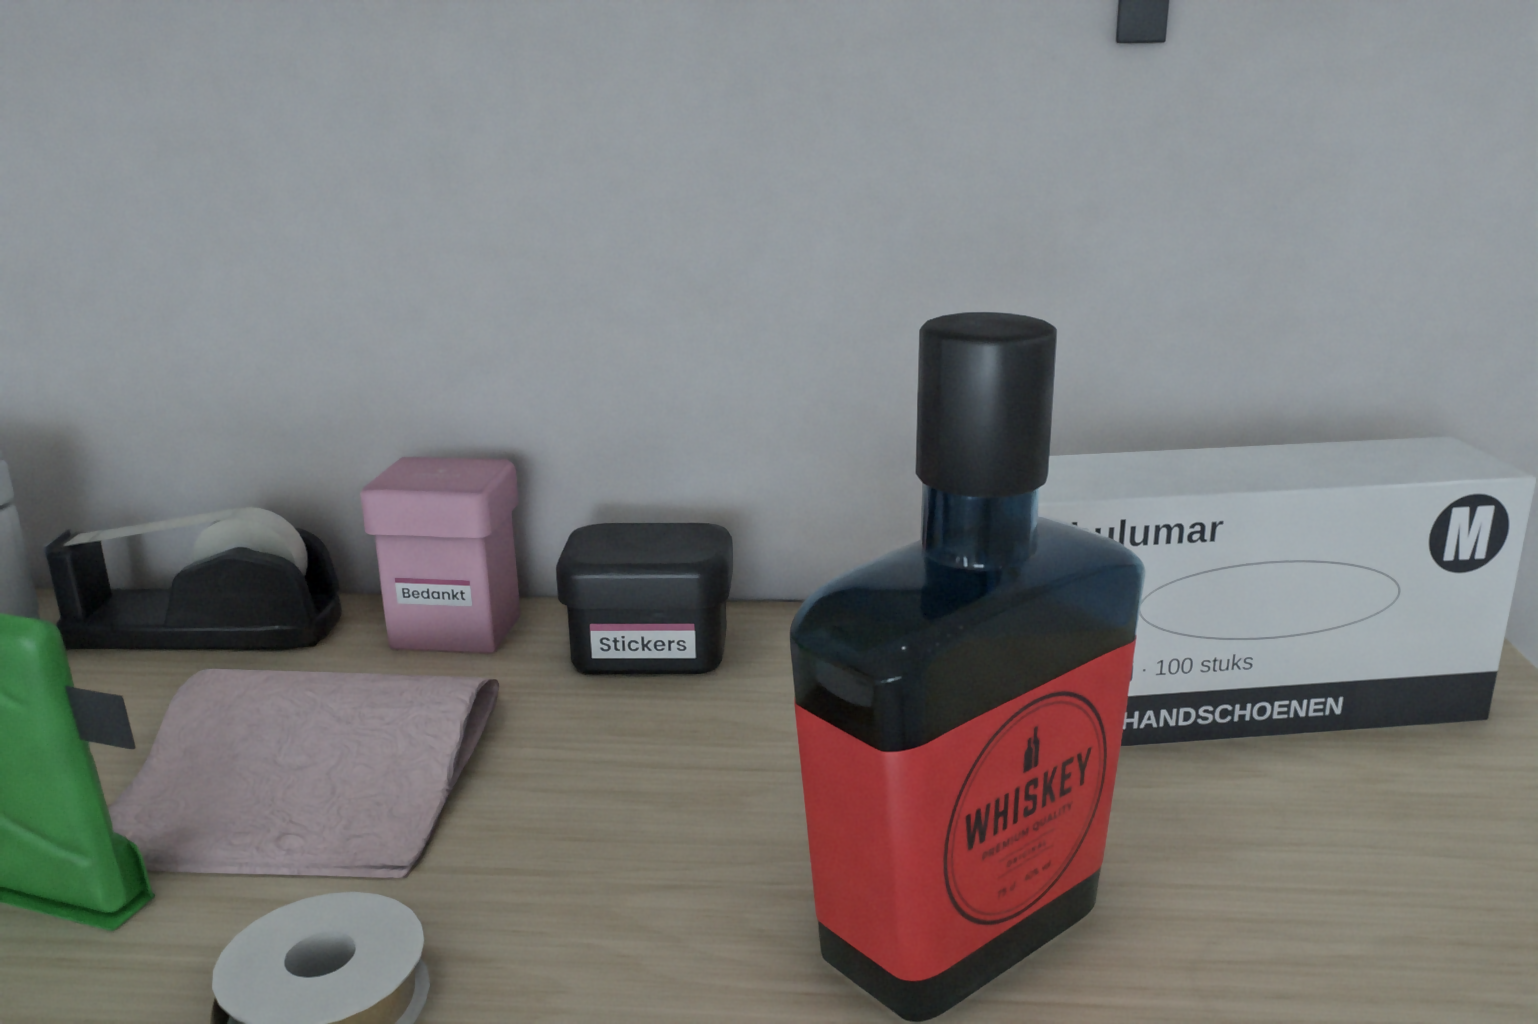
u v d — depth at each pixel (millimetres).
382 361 746
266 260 730
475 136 698
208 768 597
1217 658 603
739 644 722
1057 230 692
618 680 685
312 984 439
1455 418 712
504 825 561
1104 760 474
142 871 513
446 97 692
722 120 685
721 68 676
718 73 677
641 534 702
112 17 690
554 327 731
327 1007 429
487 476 702
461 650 716
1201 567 585
